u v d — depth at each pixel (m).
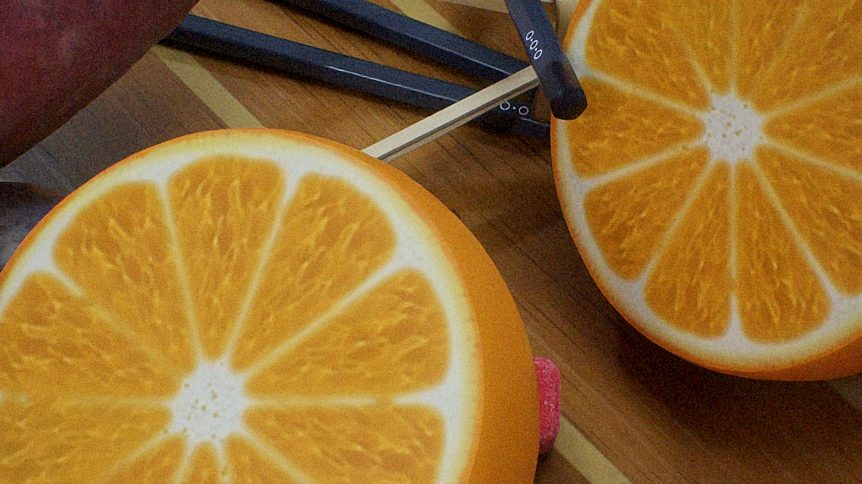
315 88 0.466
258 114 0.460
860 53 0.362
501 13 0.485
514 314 0.334
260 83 0.466
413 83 0.459
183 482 0.325
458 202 0.445
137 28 0.395
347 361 0.322
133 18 0.392
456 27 0.481
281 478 0.320
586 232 0.408
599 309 0.427
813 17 0.369
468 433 0.313
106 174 0.344
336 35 0.478
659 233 0.396
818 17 0.368
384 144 0.430
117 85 0.464
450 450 0.313
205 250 0.334
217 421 0.326
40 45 0.375
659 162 0.395
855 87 0.363
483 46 0.467
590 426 0.408
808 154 0.371
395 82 0.459
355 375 0.321
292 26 0.479
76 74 0.386
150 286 0.336
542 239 0.439
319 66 0.462
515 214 0.444
